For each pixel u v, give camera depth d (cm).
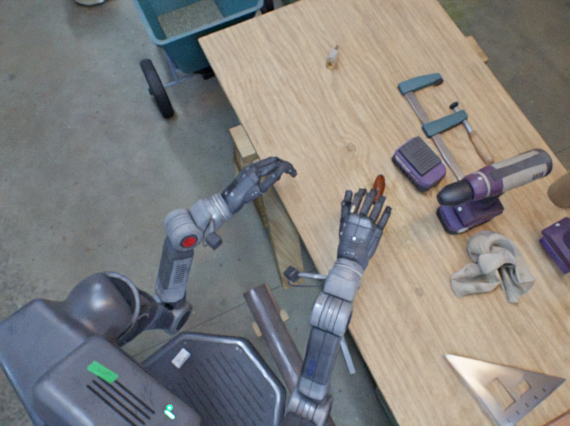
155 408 54.8
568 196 105.7
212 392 144.9
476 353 99.0
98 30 223.5
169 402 55.9
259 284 182.1
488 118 119.0
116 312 78.5
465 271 101.7
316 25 128.6
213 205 96.1
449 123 116.0
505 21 228.3
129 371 56.9
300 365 164.7
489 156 112.6
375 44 126.6
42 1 229.1
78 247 186.4
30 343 73.2
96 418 51.9
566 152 203.8
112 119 206.7
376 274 104.7
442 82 121.5
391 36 127.6
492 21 228.3
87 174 197.4
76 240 187.3
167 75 215.1
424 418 94.5
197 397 144.4
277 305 175.6
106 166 198.8
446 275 104.8
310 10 130.3
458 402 95.6
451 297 103.1
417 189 111.9
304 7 130.7
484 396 95.0
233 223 190.6
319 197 110.9
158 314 100.8
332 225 108.5
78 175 197.2
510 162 88.1
